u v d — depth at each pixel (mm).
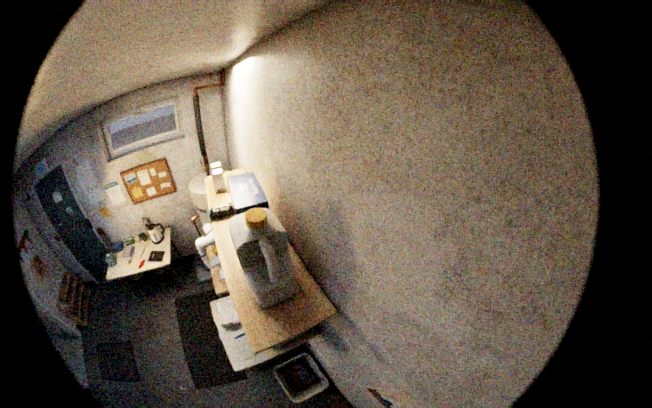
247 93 689
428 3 77
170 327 1371
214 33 292
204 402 731
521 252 74
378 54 165
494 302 95
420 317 199
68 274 710
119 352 707
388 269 252
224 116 1598
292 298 474
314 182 389
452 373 122
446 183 149
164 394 597
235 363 777
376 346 315
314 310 446
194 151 1612
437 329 169
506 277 87
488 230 111
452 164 138
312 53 266
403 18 112
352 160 270
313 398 993
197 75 1216
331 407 879
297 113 374
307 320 419
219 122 1604
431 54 112
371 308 310
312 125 337
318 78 277
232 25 262
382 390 312
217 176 821
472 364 94
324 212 385
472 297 125
